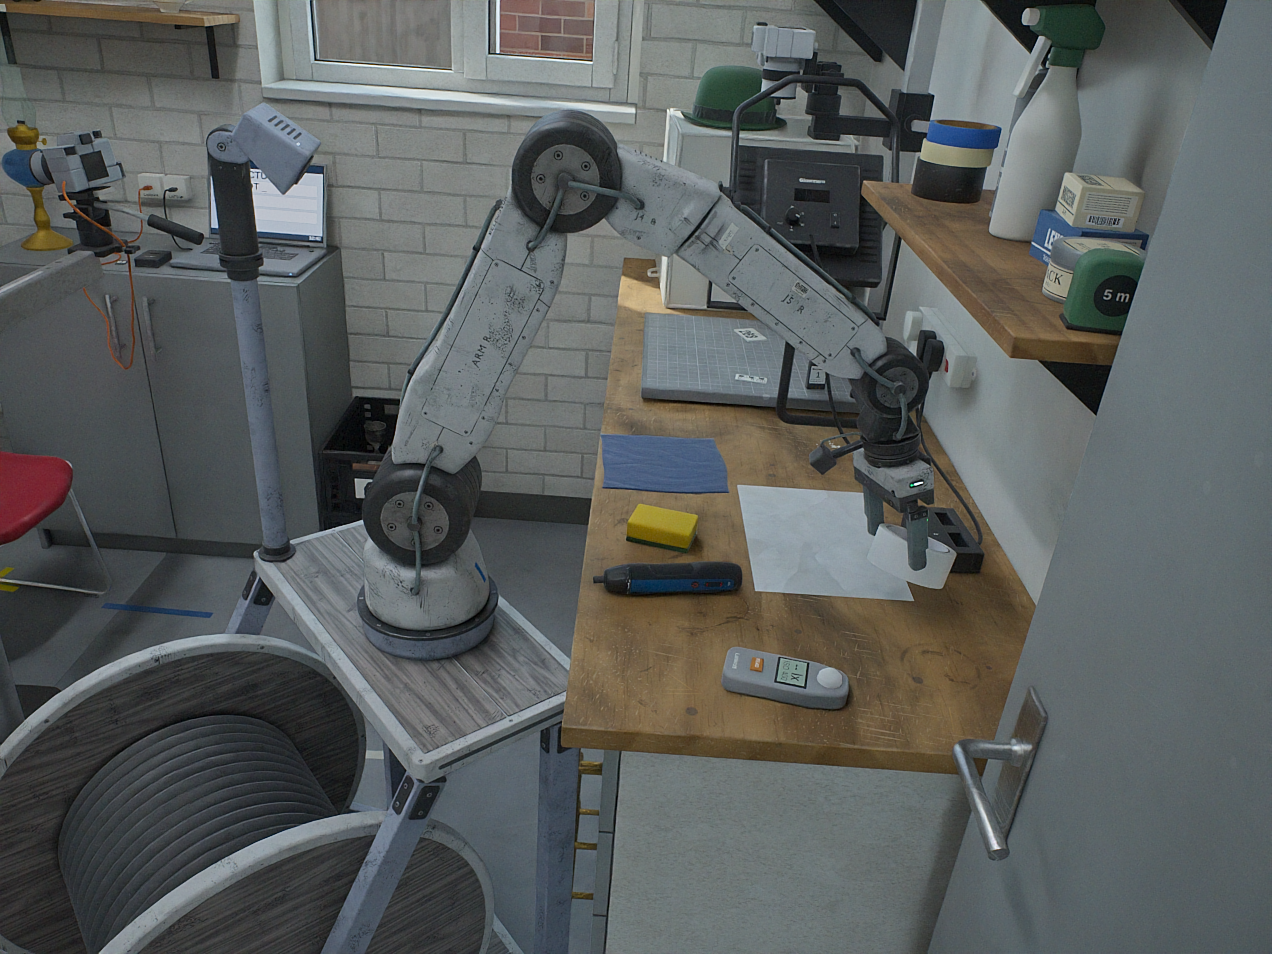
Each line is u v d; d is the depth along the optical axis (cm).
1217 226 62.2
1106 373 88.8
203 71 256.4
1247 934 53.2
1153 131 108.1
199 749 131.7
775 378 187.4
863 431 114.6
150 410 260.4
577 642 115.1
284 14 264.9
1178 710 61.8
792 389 182.9
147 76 257.4
